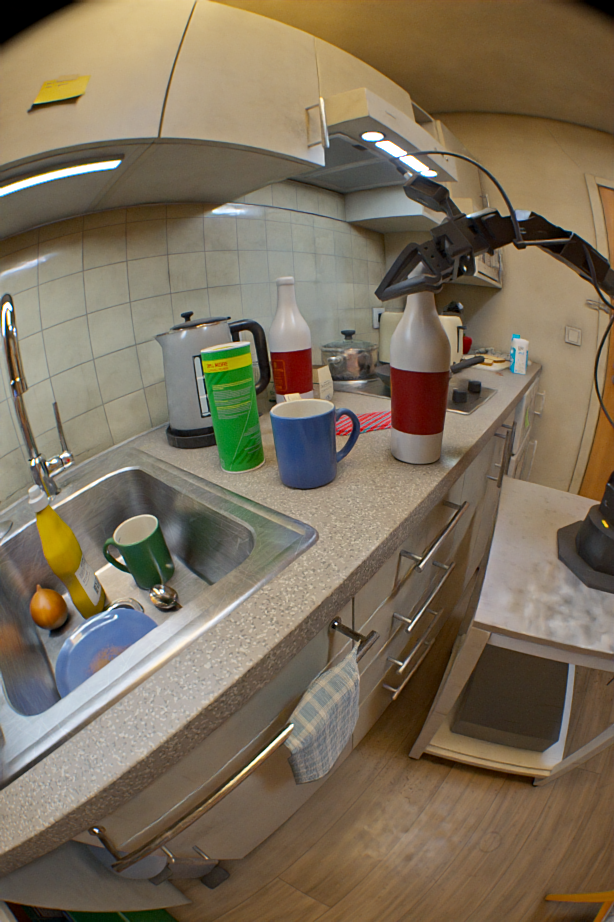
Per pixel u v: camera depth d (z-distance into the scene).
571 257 0.222
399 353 0.403
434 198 0.240
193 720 0.199
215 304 0.693
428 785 0.785
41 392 0.454
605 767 0.640
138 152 0.196
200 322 0.487
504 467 0.857
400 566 0.523
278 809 0.527
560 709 0.704
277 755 0.412
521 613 0.453
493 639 0.459
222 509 0.407
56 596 0.419
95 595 0.444
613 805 0.489
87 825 0.121
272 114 0.252
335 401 0.754
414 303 0.372
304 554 0.338
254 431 0.468
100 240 0.396
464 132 0.741
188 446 0.577
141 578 0.487
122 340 0.555
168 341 0.500
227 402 0.426
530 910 0.258
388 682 0.770
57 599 0.417
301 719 0.292
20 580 0.405
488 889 0.405
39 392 0.451
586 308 1.051
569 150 0.480
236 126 0.237
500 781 0.743
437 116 0.719
